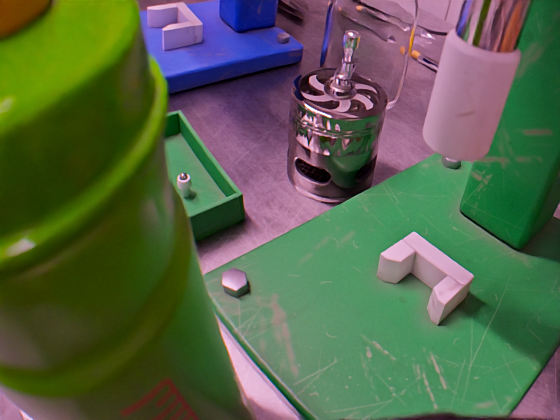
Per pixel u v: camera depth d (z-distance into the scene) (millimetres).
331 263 201
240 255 200
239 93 329
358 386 146
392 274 200
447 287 191
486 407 155
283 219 236
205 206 195
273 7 403
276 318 160
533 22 215
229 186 218
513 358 184
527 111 227
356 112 246
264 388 141
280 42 390
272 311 162
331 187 257
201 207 211
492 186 249
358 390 144
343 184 260
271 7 401
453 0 647
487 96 142
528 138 230
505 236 253
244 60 346
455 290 191
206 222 196
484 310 206
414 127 377
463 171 310
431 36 564
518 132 232
